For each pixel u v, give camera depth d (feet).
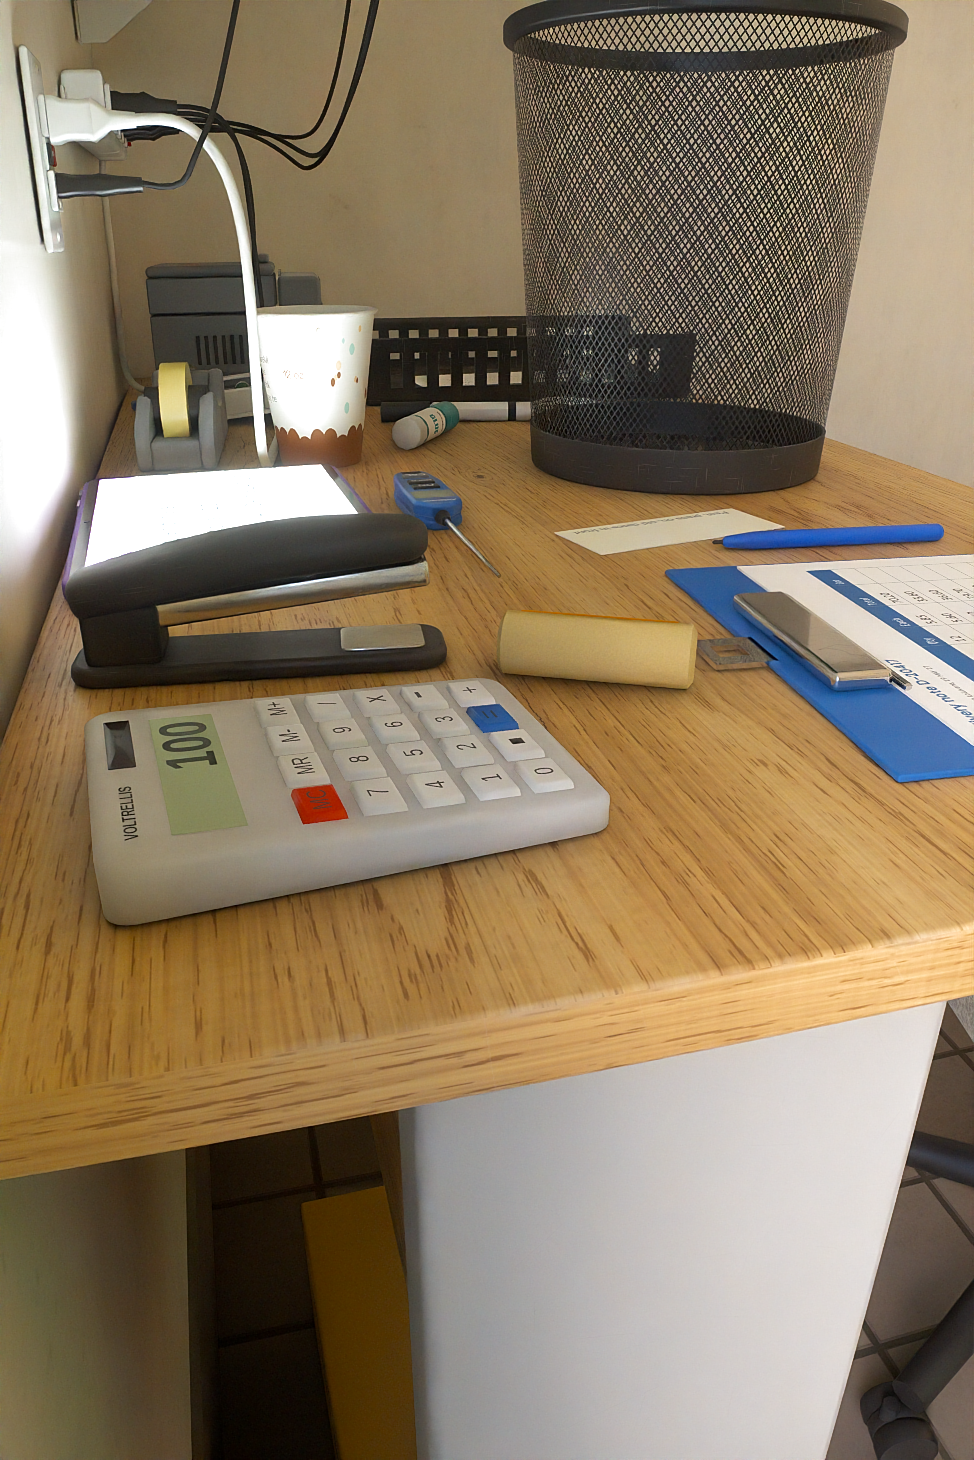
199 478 2.292
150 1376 1.880
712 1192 1.152
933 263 5.132
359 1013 0.793
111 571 1.306
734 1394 1.342
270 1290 3.214
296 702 1.179
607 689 1.345
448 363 4.188
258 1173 3.625
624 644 1.309
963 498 2.299
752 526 2.059
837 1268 1.278
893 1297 3.179
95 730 1.087
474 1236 1.084
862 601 1.615
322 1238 2.750
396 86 4.238
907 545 1.953
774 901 0.924
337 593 1.366
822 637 1.411
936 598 1.630
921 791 1.102
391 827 0.940
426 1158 1.023
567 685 1.356
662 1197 1.133
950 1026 4.287
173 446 2.513
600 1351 1.226
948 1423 2.819
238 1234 3.398
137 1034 0.771
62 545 2.027
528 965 0.845
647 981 0.827
